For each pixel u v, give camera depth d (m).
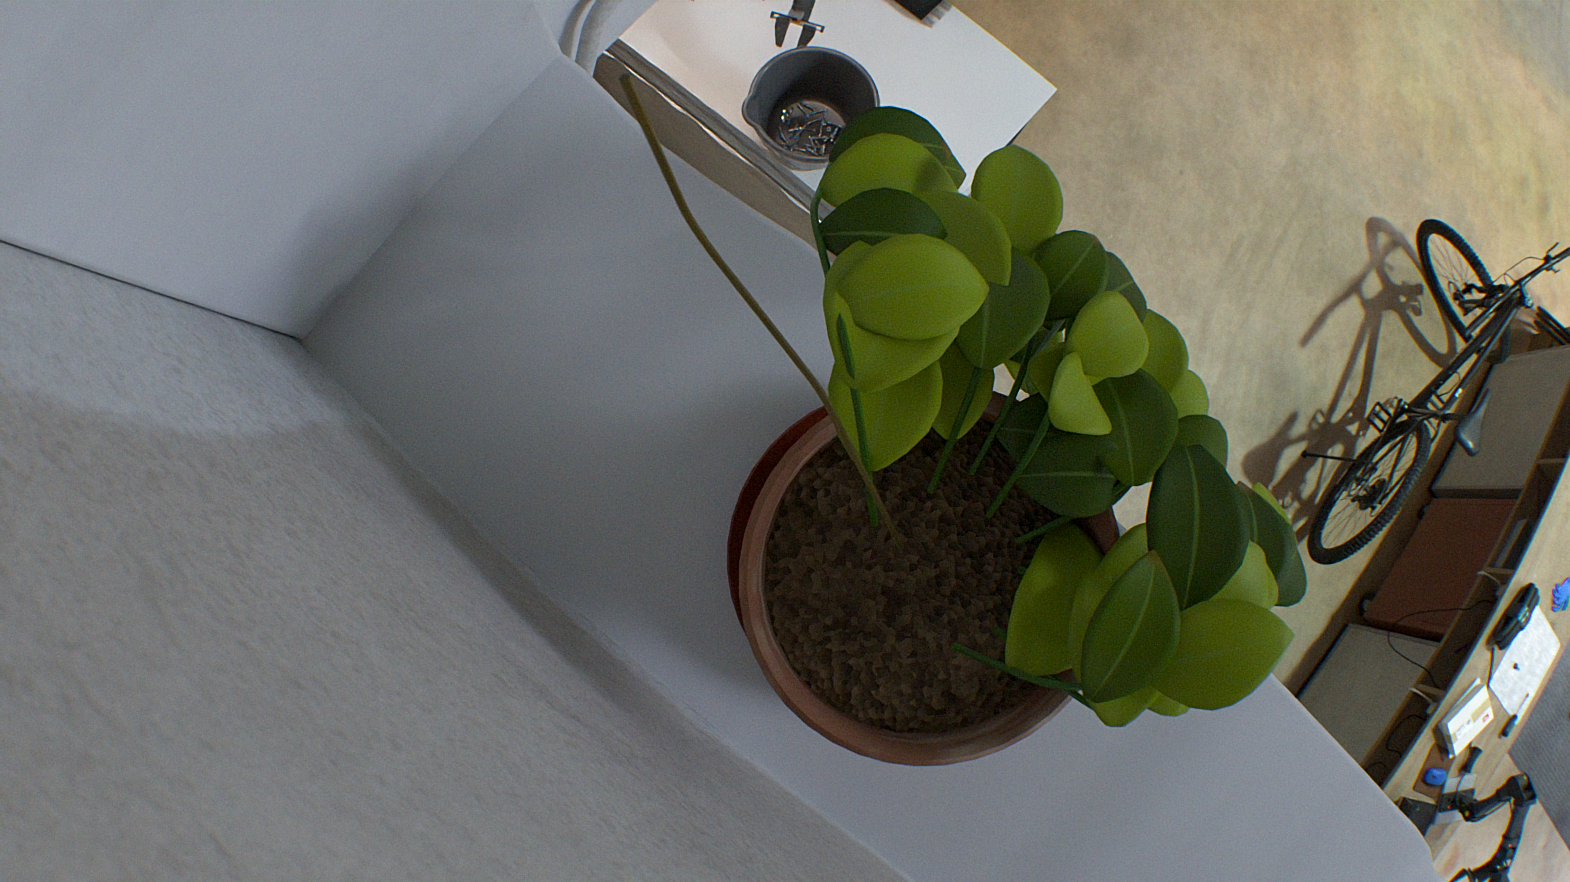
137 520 0.243
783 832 0.487
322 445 0.462
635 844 0.338
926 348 0.398
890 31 2.601
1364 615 3.285
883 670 0.456
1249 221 3.506
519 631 0.466
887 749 0.437
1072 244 0.466
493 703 0.360
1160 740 0.593
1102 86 3.525
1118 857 0.588
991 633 0.457
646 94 1.744
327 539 0.365
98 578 0.201
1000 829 0.589
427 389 0.600
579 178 0.611
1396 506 2.756
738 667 0.592
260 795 0.191
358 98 0.454
